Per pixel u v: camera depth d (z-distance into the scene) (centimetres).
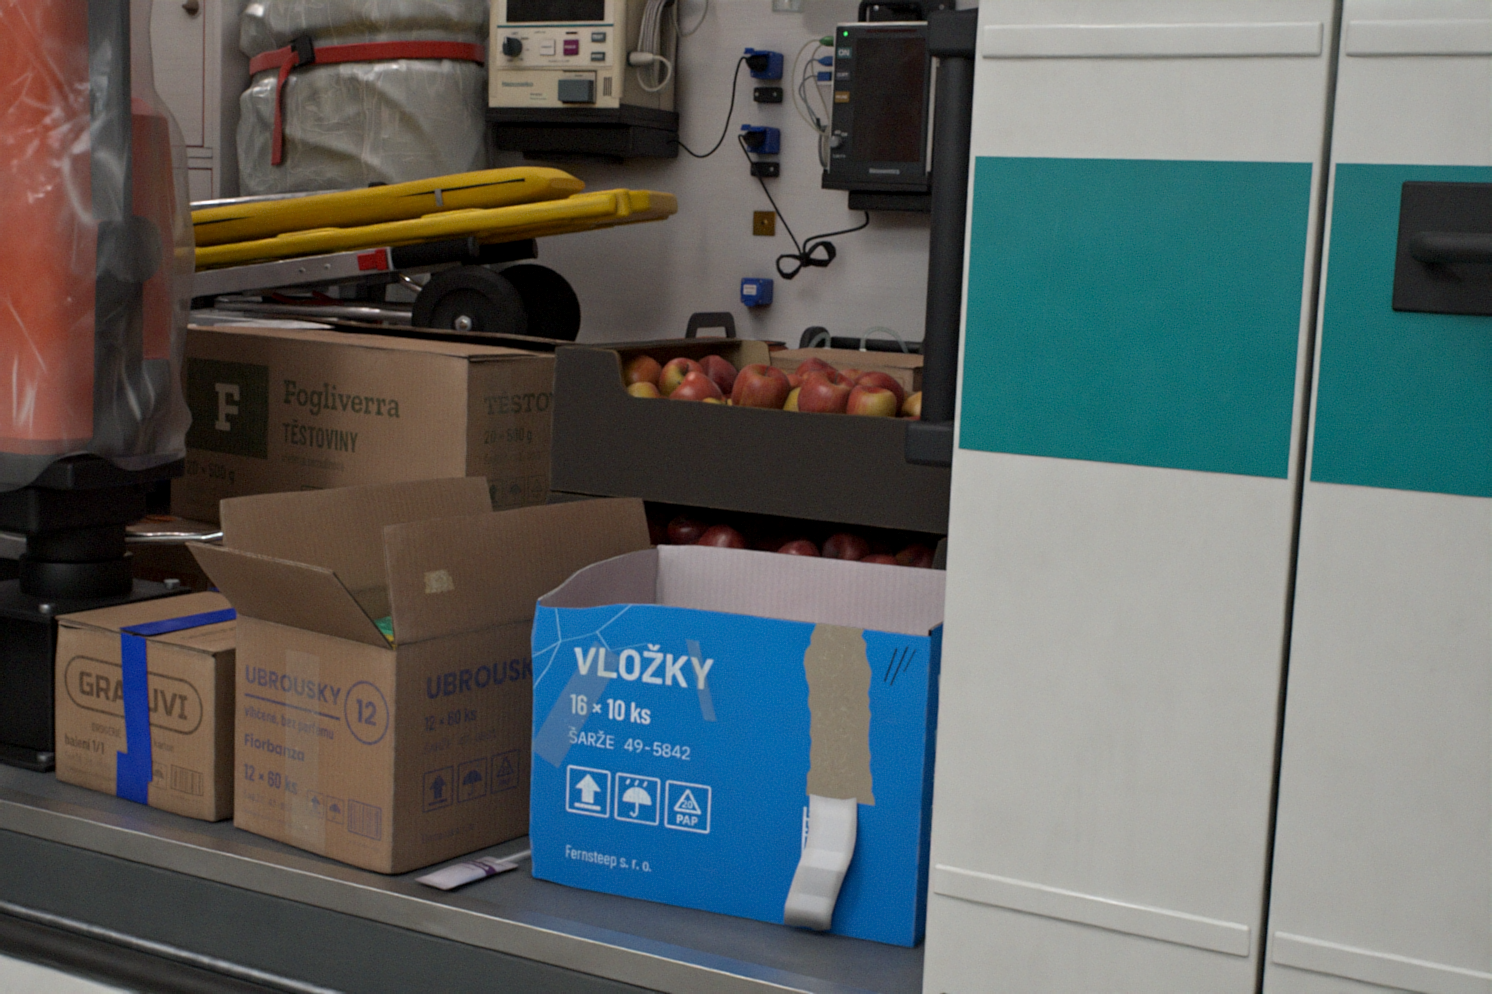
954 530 133.7
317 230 288.1
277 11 341.2
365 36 336.5
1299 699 123.8
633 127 334.2
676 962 162.0
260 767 189.4
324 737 183.4
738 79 342.2
